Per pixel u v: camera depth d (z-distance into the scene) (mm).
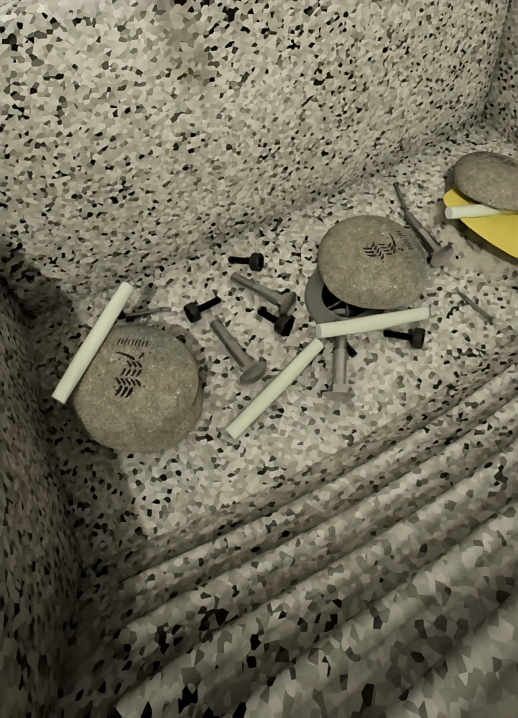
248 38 337
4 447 236
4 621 165
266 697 147
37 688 168
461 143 521
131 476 296
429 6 395
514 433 237
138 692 163
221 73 344
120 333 325
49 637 187
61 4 268
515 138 502
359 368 347
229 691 157
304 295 402
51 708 172
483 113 534
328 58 380
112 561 248
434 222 444
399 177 494
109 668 181
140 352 312
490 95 519
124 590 217
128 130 337
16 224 340
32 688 166
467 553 172
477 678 133
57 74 290
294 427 317
